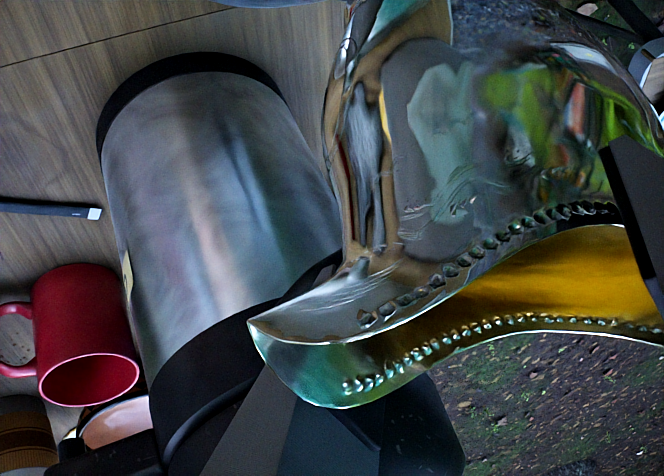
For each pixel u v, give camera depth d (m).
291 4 0.304
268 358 0.096
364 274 0.100
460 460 0.311
